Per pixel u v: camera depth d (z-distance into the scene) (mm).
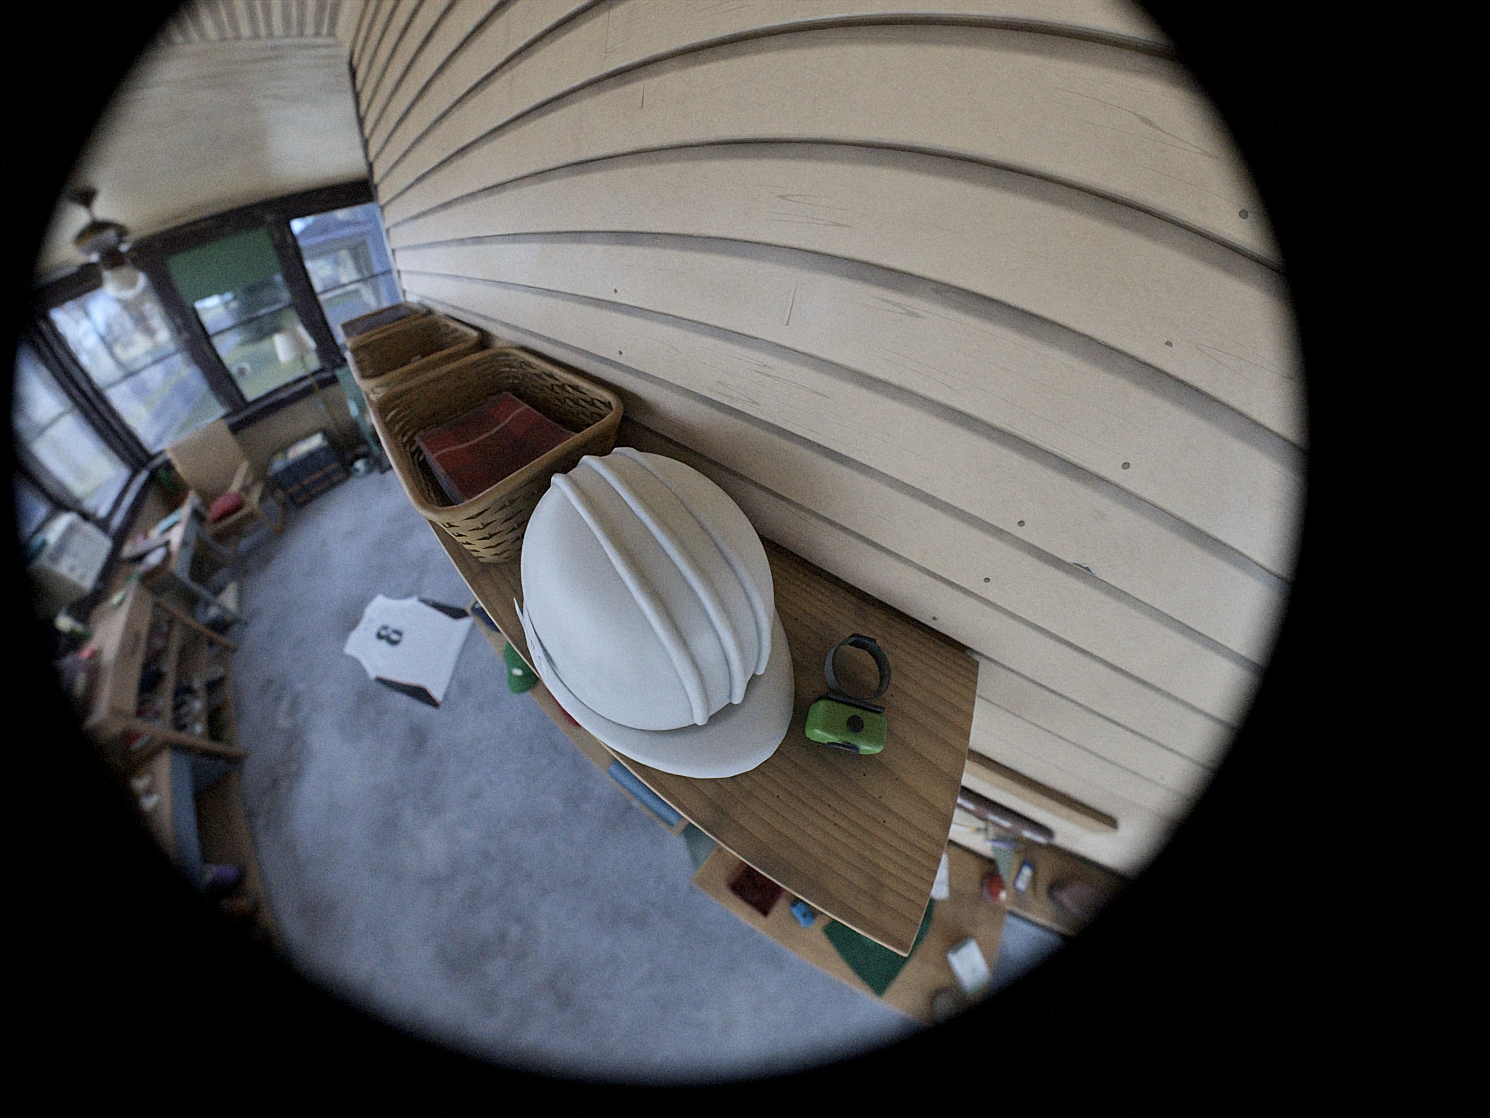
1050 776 189
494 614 272
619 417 337
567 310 382
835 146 145
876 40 98
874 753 175
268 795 685
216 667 973
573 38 186
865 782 159
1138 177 55
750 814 153
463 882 685
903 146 120
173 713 610
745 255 219
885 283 169
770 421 269
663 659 154
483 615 1285
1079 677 150
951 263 134
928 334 163
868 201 149
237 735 828
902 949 68
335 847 638
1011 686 204
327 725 1055
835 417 231
